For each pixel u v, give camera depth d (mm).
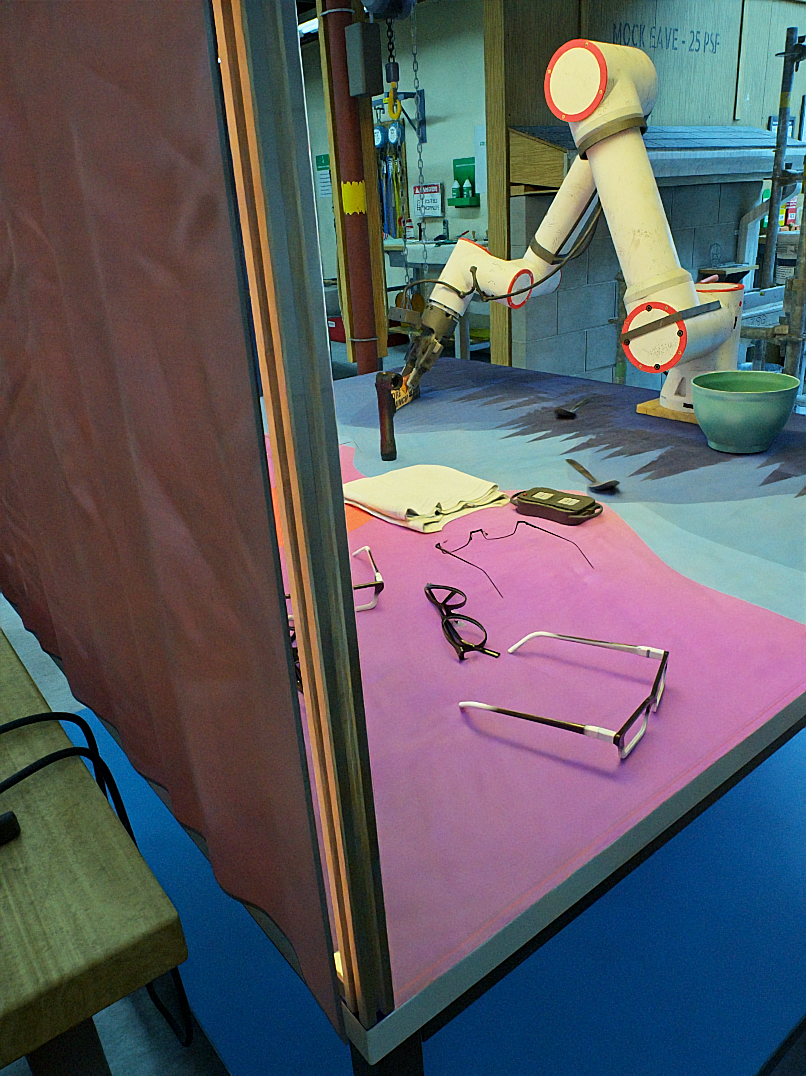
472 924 481
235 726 431
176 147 288
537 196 3378
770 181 4473
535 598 862
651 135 3573
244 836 475
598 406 1590
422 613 847
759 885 1227
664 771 596
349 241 3078
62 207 391
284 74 253
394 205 7003
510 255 3517
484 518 1082
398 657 769
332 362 5579
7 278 523
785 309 2756
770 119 4343
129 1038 1301
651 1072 976
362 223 3048
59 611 684
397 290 7094
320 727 357
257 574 335
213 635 411
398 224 6977
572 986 1092
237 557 356
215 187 266
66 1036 472
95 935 404
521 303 1606
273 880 465
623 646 710
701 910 1192
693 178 3597
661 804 566
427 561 966
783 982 1074
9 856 459
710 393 1225
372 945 412
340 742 350
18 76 395
